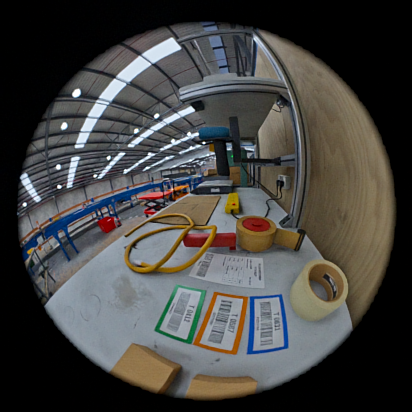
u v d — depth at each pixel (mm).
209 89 201
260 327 82
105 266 193
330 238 188
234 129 305
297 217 284
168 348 61
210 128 253
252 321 95
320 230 245
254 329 82
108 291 129
